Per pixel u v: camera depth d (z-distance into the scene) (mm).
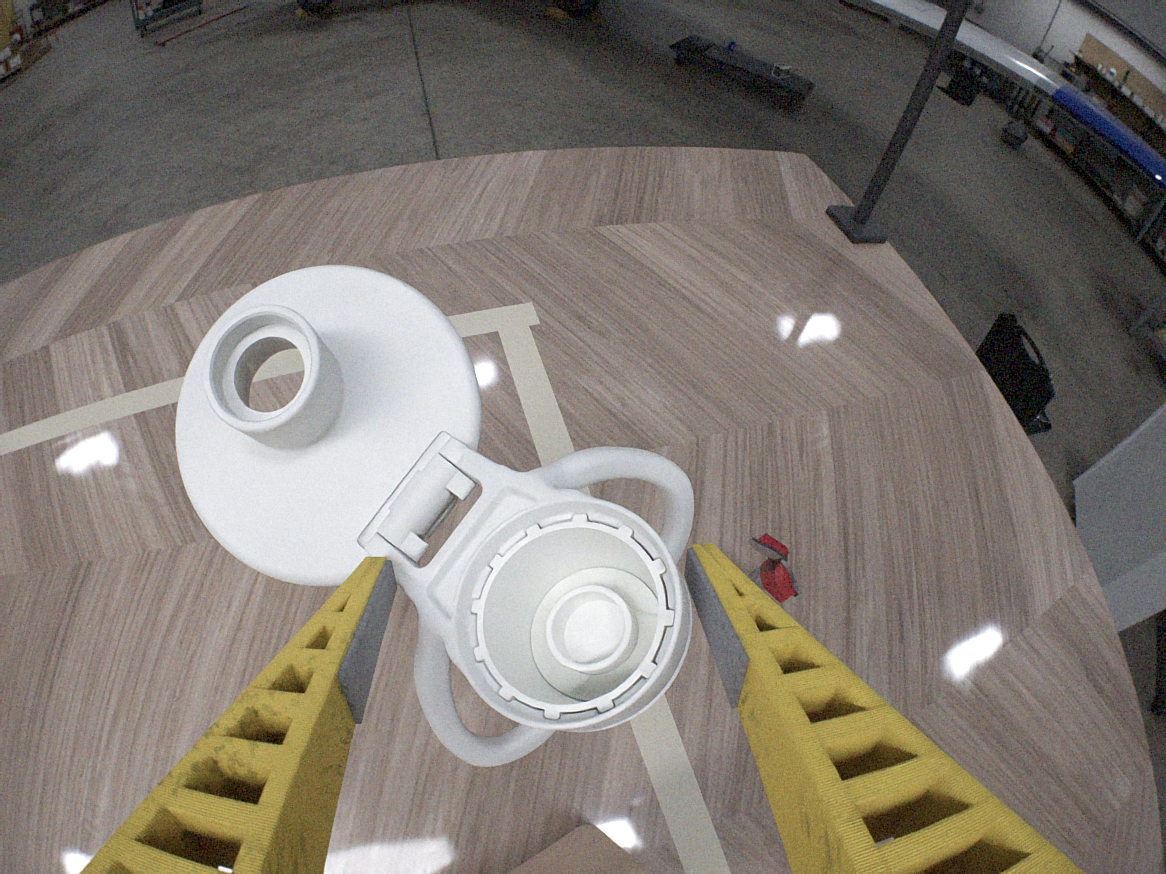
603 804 257
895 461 403
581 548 100
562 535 96
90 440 329
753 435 400
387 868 222
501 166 557
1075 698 293
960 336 507
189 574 293
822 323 478
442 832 239
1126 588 1055
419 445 110
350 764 252
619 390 408
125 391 357
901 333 490
